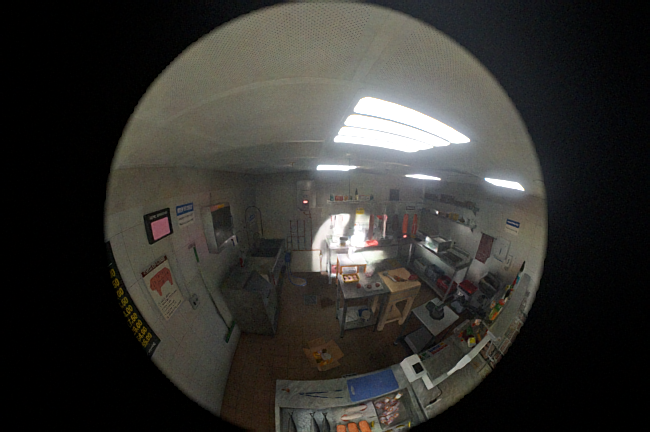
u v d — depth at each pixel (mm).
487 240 1487
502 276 1057
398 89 243
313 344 1504
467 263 1875
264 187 3074
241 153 941
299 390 526
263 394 761
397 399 421
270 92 277
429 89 197
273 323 1741
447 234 2648
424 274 2856
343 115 447
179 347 456
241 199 2341
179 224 878
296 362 1347
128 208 299
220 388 573
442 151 673
